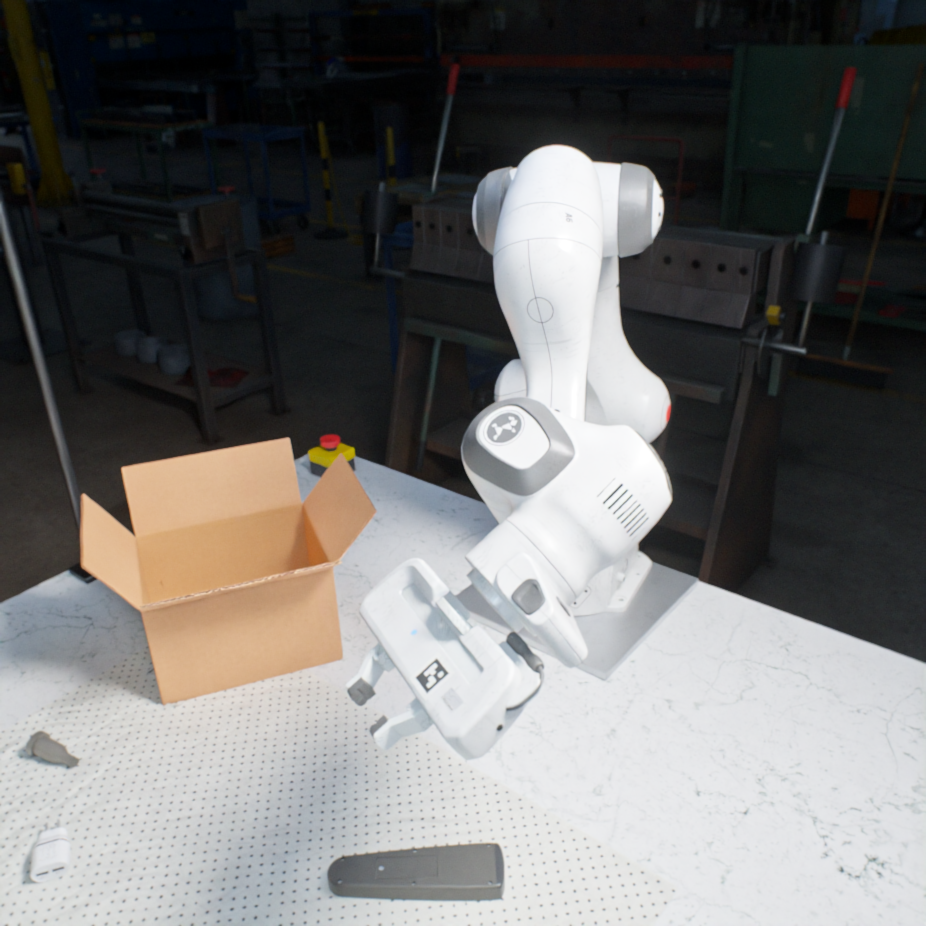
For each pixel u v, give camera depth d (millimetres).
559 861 1014
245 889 994
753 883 983
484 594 713
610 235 1010
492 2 9999
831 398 4359
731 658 1317
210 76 15678
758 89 4717
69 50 14141
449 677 683
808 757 1142
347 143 12104
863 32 12129
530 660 670
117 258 4021
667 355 2637
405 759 1158
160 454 4031
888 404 4275
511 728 1203
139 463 3956
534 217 874
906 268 6358
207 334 5529
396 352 4340
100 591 1521
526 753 1162
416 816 1076
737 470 2642
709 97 8895
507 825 1060
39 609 1480
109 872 1020
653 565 1513
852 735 1173
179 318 5839
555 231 863
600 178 1001
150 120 8346
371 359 5045
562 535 710
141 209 4124
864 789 1094
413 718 687
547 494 729
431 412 3531
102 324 5773
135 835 1064
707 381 2588
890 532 3262
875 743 1160
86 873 1020
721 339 2511
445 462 3694
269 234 7980
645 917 949
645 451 724
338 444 1847
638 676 1288
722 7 8523
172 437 4190
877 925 935
